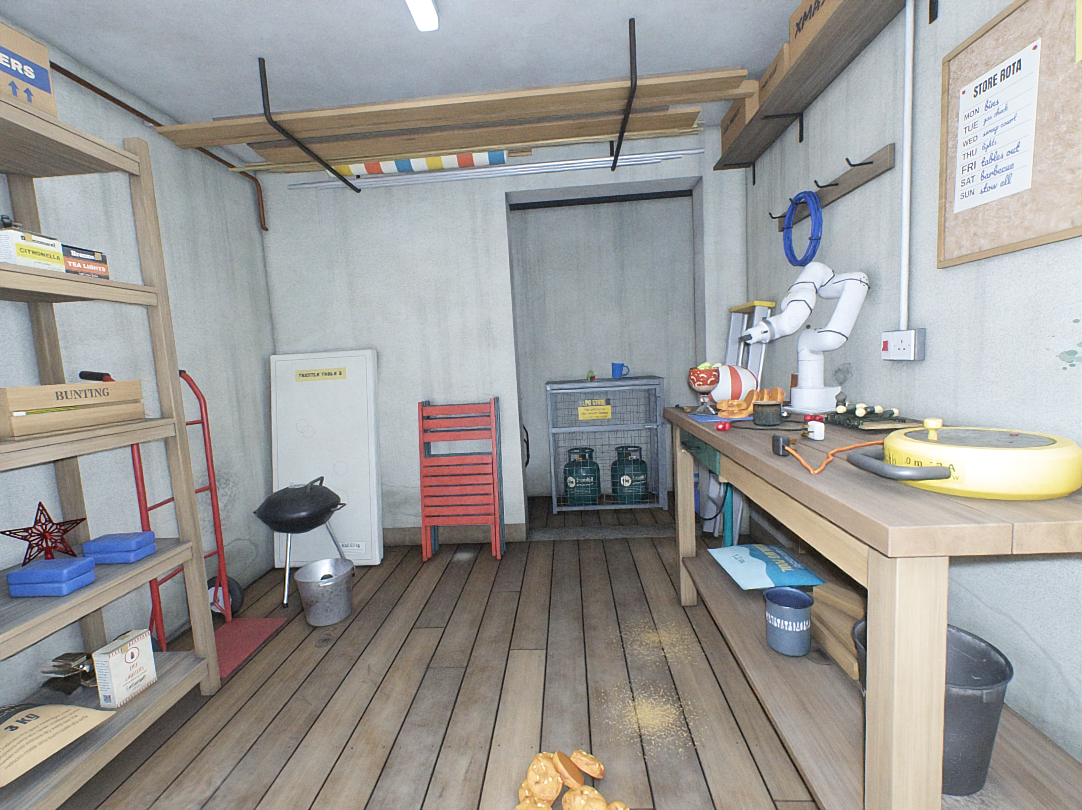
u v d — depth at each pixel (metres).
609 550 2.762
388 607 2.259
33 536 1.473
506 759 1.362
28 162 1.474
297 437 2.789
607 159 2.504
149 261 1.550
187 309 2.276
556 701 1.579
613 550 2.759
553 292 3.748
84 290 1.326
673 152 2.477
